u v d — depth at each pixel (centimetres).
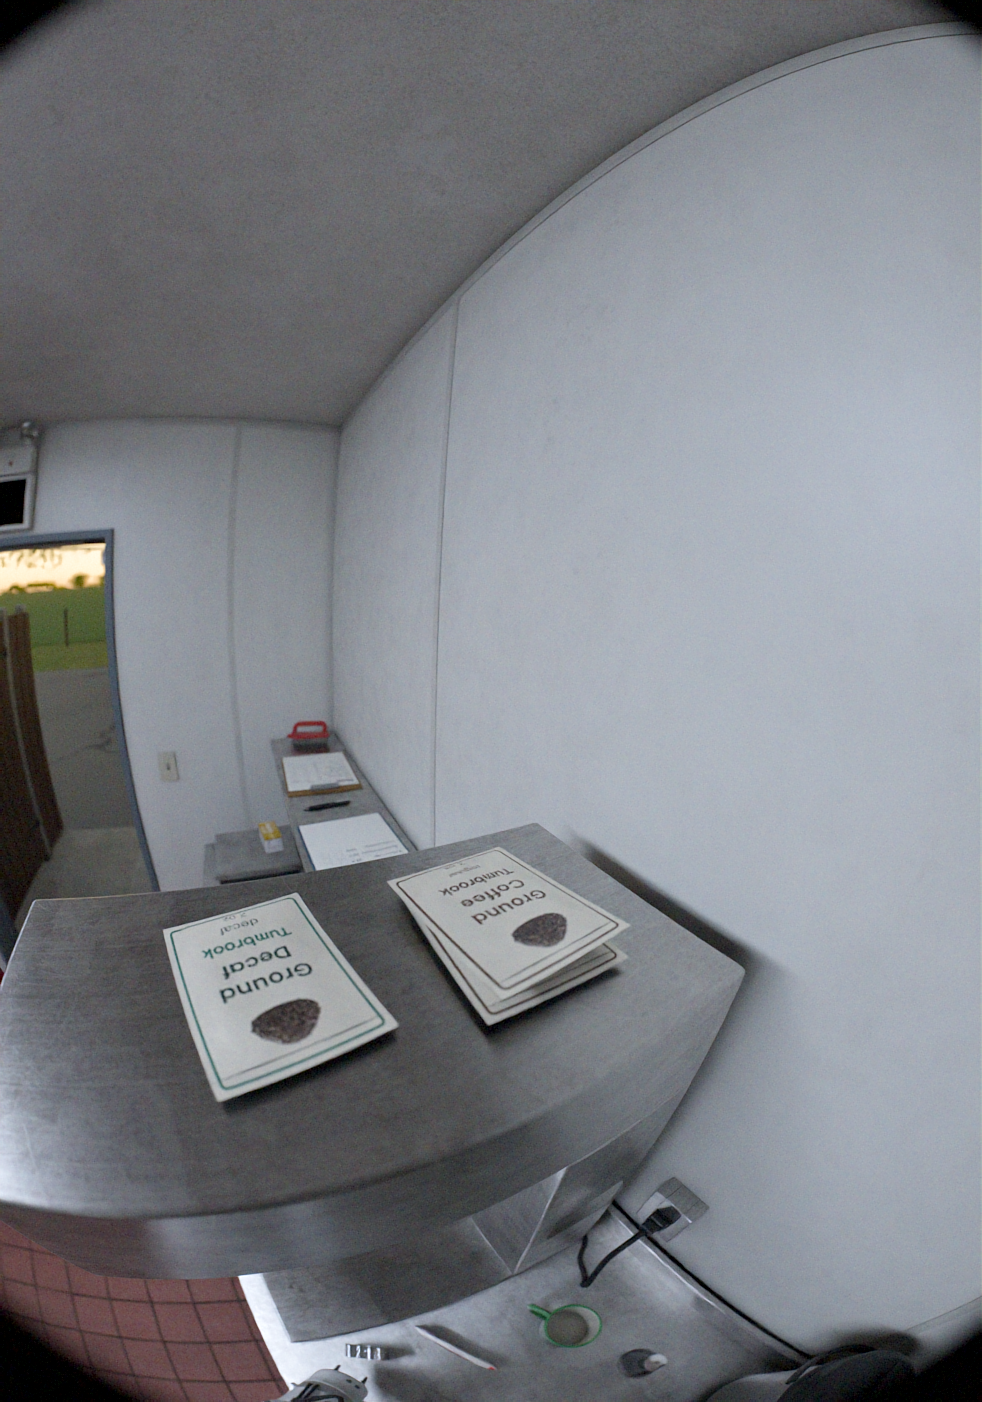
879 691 25.5
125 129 16.9
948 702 21.2
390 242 57.7
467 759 79.6
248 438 145.2
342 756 157.0
